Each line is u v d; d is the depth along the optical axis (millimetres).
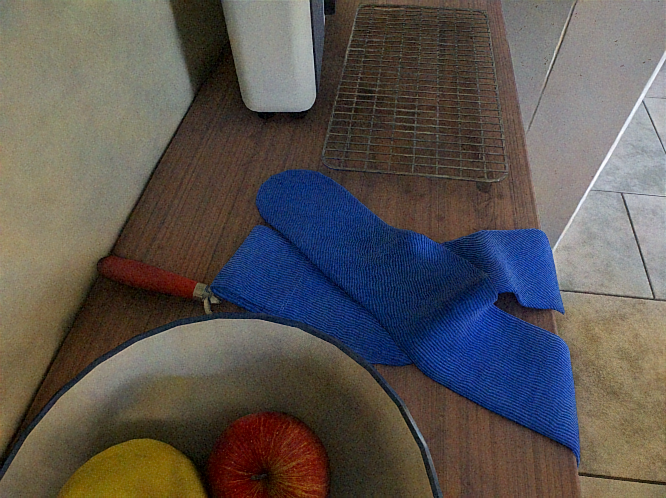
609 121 832
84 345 360
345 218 429
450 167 447
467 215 432
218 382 310
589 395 1158
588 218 1514
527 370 335
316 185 456
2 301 304
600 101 824
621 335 1255
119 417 289
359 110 534
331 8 573
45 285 343
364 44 590
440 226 425
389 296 372
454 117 522
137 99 442
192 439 301
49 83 326
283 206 440
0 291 301
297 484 236
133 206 455
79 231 377
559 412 314
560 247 1444
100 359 271
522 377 332
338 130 512
